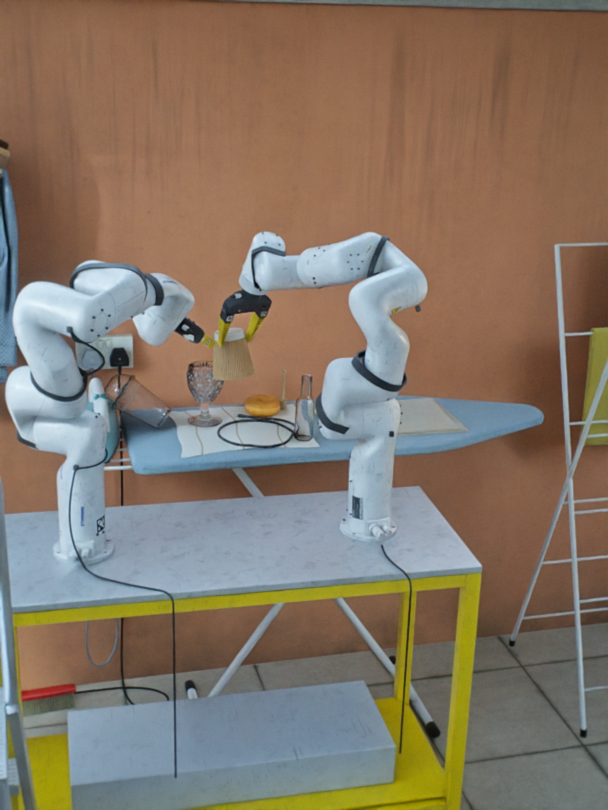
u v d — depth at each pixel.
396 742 2.740
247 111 2.875
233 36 2.805
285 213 2.989
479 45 2.967
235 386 3.119
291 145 2.932
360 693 2.755
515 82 3.025
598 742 3.122
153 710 2.667
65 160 2.804
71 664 3.282
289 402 3.065
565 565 3.605
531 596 3.613
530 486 3.471
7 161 2.420
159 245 2.934
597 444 3.265
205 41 2.792
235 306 2.619
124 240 2.907
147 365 3.035
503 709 3.256
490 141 3.064
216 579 2.275
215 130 2.871
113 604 2.202
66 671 3.286
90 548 2.320
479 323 3.240
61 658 3.268
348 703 2.714
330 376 2.299
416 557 2.388
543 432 3.417
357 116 2.950
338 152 2.969
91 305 2.039
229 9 2.781
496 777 2.969
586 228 3.223
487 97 3.020
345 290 3.104
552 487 3.492
